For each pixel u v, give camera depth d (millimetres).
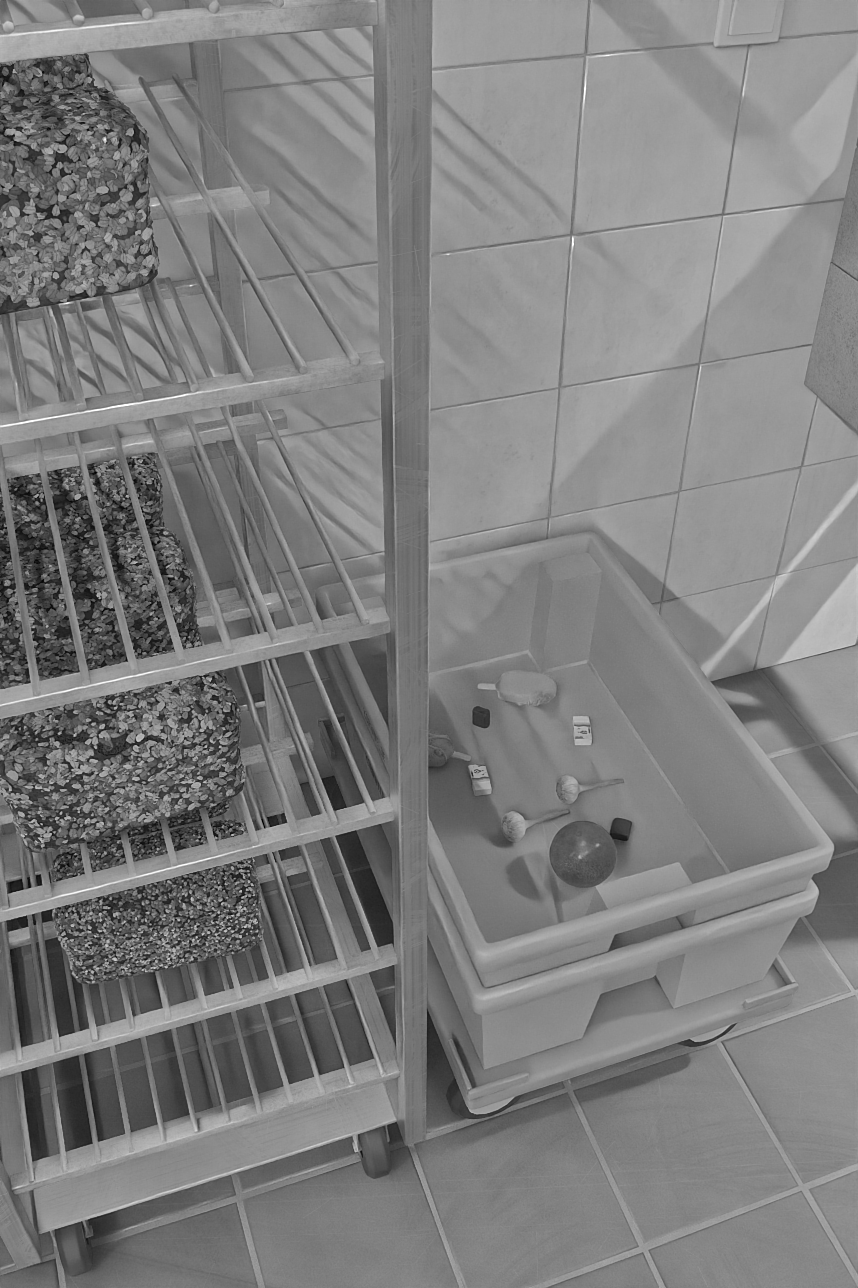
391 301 701
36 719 922
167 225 1285
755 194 1500
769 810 1371
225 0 1167
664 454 1716
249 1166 1318
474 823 1530
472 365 1520
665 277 1533
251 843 972
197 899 1062
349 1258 1353
